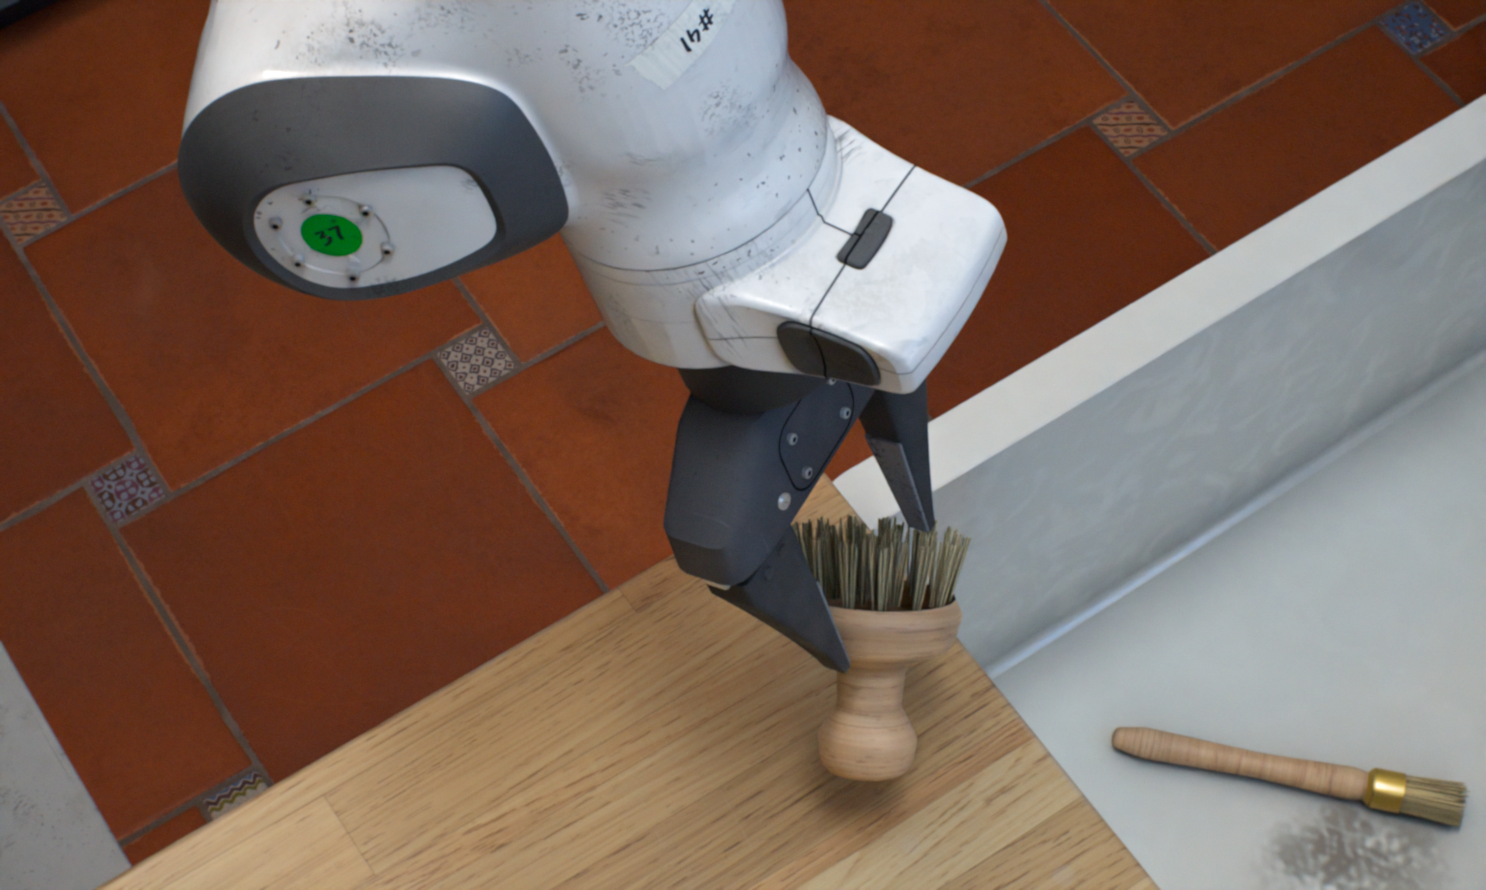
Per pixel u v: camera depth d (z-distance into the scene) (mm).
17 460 2158
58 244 2281
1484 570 1371
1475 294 1375
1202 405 1253
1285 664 1340
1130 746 1300
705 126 712
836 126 782
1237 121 2370
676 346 777
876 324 744
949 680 1041
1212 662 1340
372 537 2122
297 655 2062
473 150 698
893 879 994
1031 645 1343
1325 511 1390
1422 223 1256
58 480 2148
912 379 747
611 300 774
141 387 2199
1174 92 2388
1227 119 2371
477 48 690
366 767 1017
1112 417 1198
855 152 776
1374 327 1318
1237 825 1290
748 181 737
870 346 742
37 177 2322
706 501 824
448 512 2136
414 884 990
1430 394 1432
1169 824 1291
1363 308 1290
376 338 2229
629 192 729
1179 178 2333
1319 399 1345
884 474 937
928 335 745
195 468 2156
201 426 2179
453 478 2154
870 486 1139
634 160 714
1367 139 2362
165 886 987
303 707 2037
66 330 2232
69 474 2151
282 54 703
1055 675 1336
